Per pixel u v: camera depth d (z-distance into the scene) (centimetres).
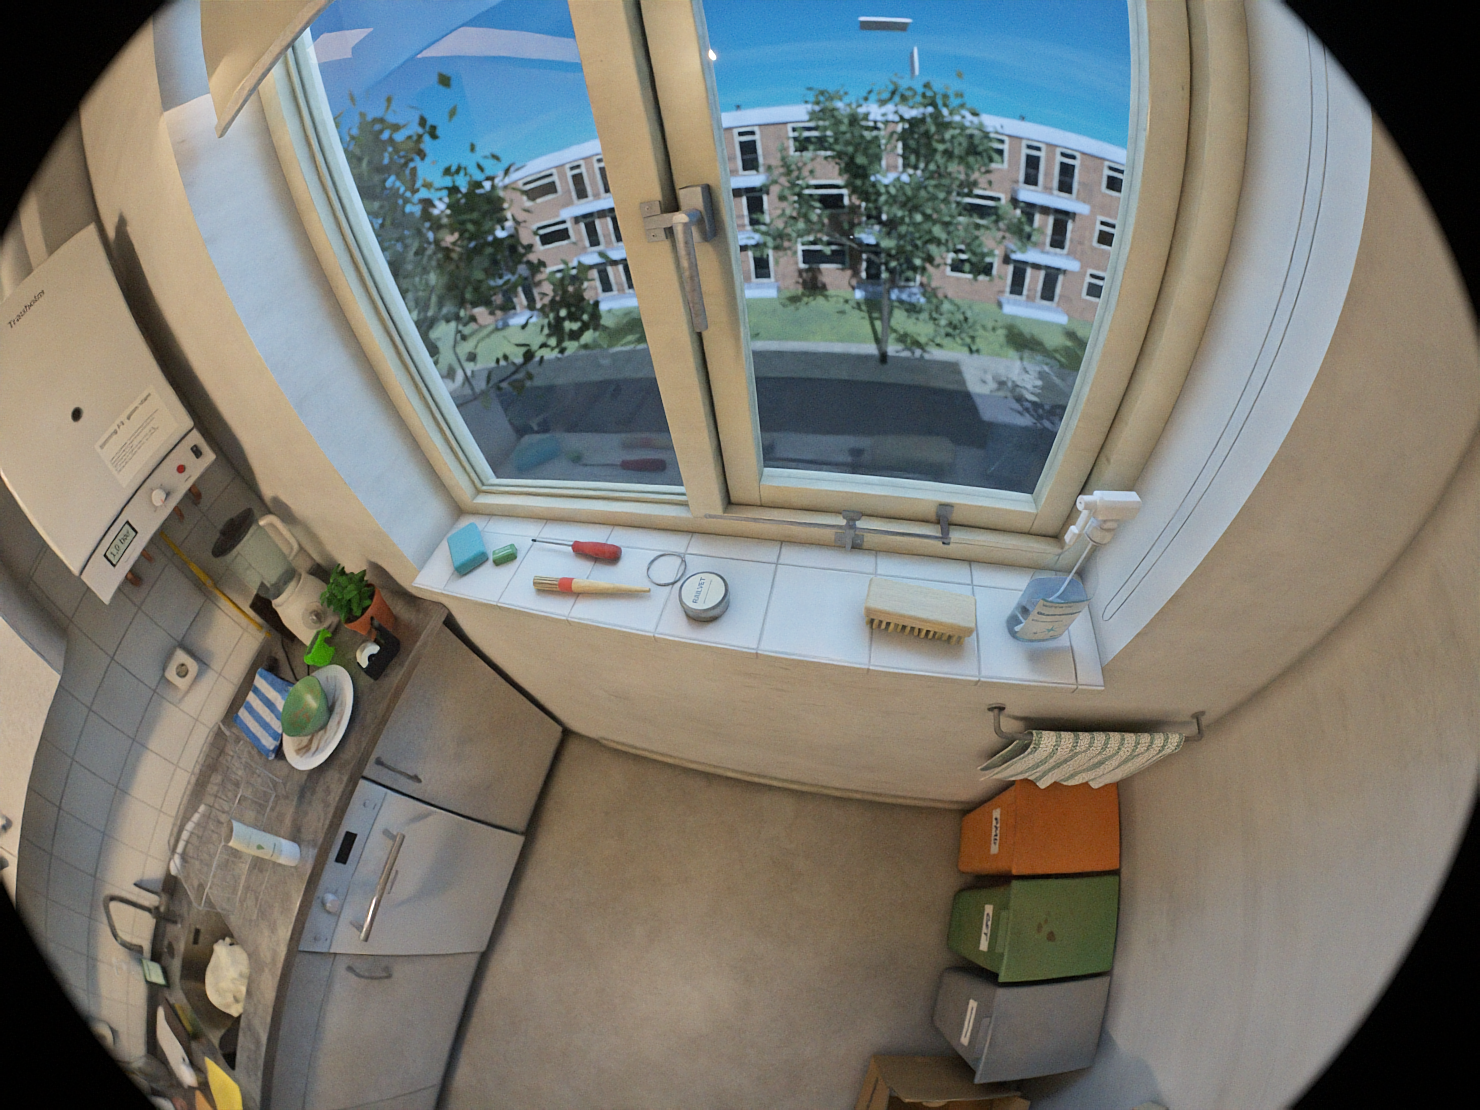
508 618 83.7
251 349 39.4
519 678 118.6
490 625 90.5
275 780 62.0
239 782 61.1
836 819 128.2
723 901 115.7
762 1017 89.6
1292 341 14.9
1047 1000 50.5
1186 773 57.3
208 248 25.3
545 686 116.5
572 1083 74.4
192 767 56.5
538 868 126.1
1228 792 43.2
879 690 67.6
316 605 82.3
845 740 90.2
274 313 40.2
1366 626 19.4
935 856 114.4
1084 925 59.2
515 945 107.5
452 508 86.5
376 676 77.1
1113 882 63.0
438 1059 65.7
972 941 79.5
